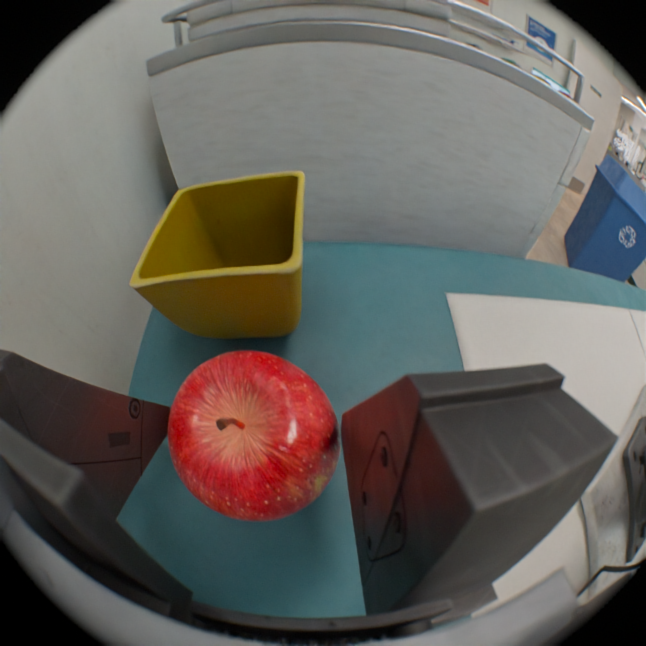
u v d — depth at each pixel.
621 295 0.237
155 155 0.231
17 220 0.070
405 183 0.238
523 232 0.273
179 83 0.131
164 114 0.154
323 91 0.159
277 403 0.102
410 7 0.088
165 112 0.152
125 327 0.225
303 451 0.095
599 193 0.875
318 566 0.116
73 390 0.051
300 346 0.191
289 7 0.095
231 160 0.211
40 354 0.109
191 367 0.180
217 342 0.191
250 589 0.104
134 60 0.112
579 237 1.152
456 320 0.204
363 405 0.062
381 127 0.187
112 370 0.201
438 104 0.160
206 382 0.104
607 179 0.732
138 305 0.248
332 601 0.102
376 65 0.135
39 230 0.097
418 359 0.187
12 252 0.073
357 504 0.065
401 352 0.190
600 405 0.158
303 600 0.102
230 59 0.122
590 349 0.190
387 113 0.175
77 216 0.137
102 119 0.122
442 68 0.128
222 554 0.116
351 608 0.098
